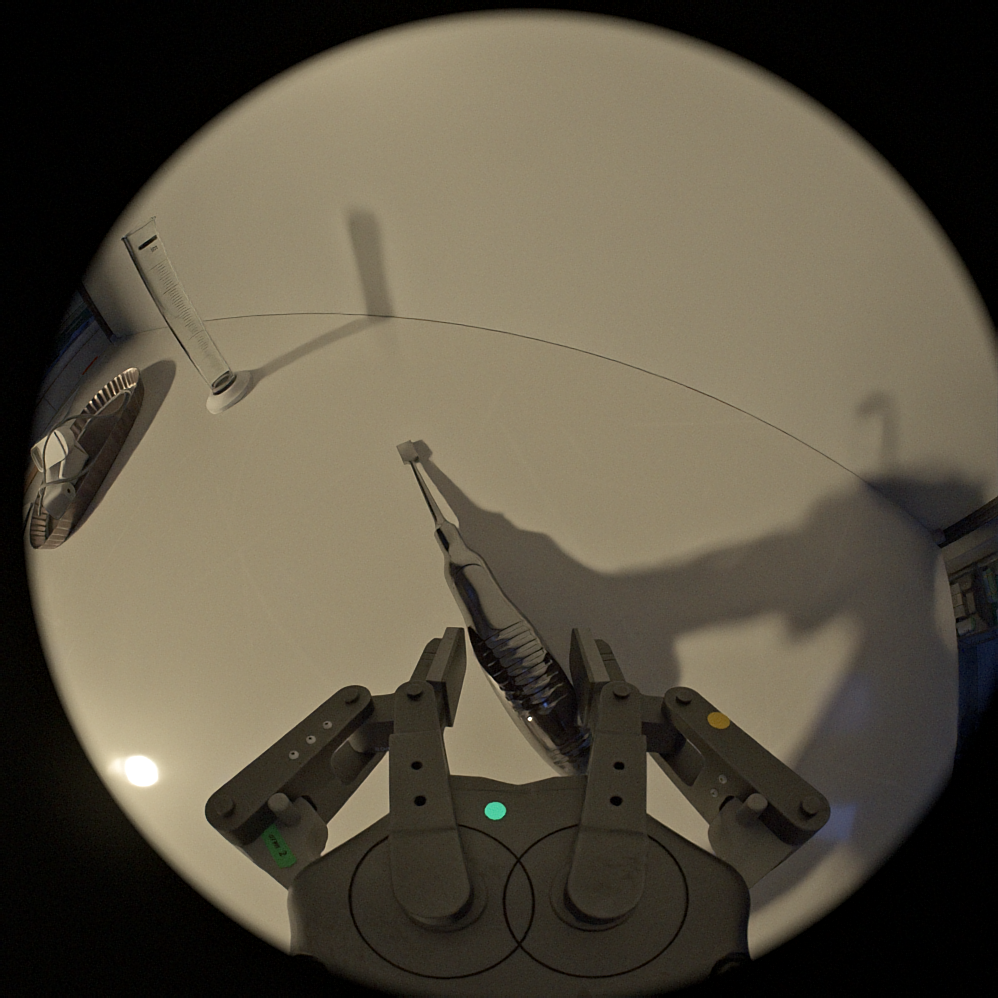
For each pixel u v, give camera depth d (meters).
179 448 0.163
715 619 0.148
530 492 0.173
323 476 0.165
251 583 0.130
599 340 0.228
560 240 0.164
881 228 0.059
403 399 0.198
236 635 0.116
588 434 0.197
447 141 0.107
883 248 0.069
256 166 0.097
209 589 0.123
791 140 0.051
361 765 0.065
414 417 0.191
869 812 0.074
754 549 0.171
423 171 0.127
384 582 0.142
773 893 0.060
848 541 0.185
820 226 0.086
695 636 0.143
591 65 0.053
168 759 0.068
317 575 0.139
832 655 0.139
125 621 0.096
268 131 0.071
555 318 0.221
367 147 0.107
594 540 0.164
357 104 0.074
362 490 0.164
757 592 0.157
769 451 0.216
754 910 0.055
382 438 0.181
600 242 0.158
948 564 0.867
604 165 0.111
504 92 0.075
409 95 0.074
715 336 0.189
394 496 0.164
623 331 0.214
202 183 0.089
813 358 0.164
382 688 0.119
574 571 0.155
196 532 0.136
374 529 0.154
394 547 0.151
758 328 0.168
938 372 0.097
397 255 0.191
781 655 0.140
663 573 0.158
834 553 0.177
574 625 0.142
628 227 0.143
